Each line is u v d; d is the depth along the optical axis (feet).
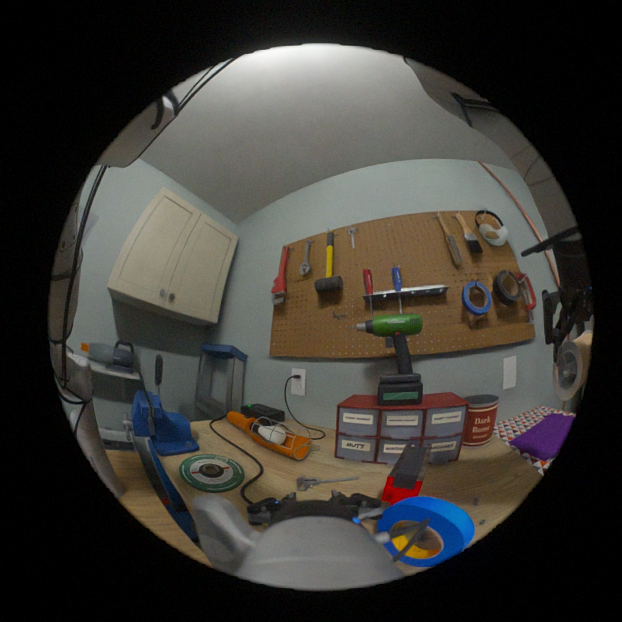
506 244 1.170
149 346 2.251
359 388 1.840
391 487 0.421
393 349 1.712
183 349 3.051
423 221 1.856
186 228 2.362
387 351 1.737
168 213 1.914
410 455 0.610
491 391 1.083
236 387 2.424
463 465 0.569
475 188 1.516
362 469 0.909
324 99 1.138
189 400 2.909
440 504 0.164
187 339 3.186
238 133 1.699
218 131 1.466
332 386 1.991
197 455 0.751
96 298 1.023
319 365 2.141
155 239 1.788
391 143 2.001
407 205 2.107
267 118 1.494
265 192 3.559
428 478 0.605
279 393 2.303
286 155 2.521
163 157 1.369
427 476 0.631
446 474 0.565
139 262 1.561
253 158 2.468
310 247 2.634
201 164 2.181
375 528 0.296
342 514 0.181
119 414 1.111
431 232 1.775
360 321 1.964
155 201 1.538
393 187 2.308
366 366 1.874
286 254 2.642
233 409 2.246
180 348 2.981
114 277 1.111
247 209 4.082
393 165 2.446
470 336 1.330
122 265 1.233
